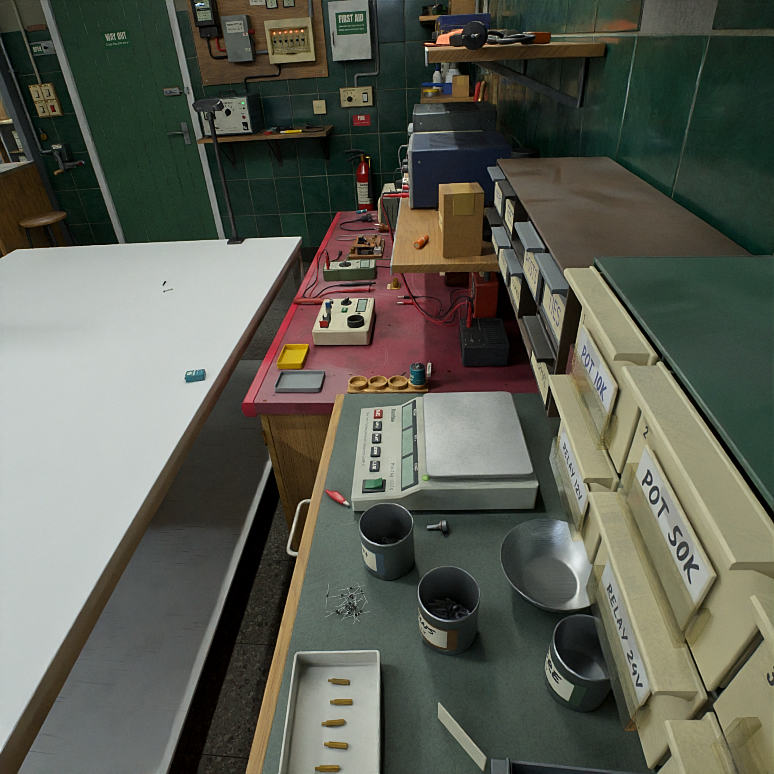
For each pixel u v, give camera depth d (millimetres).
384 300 1548
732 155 433
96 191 3836
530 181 618
